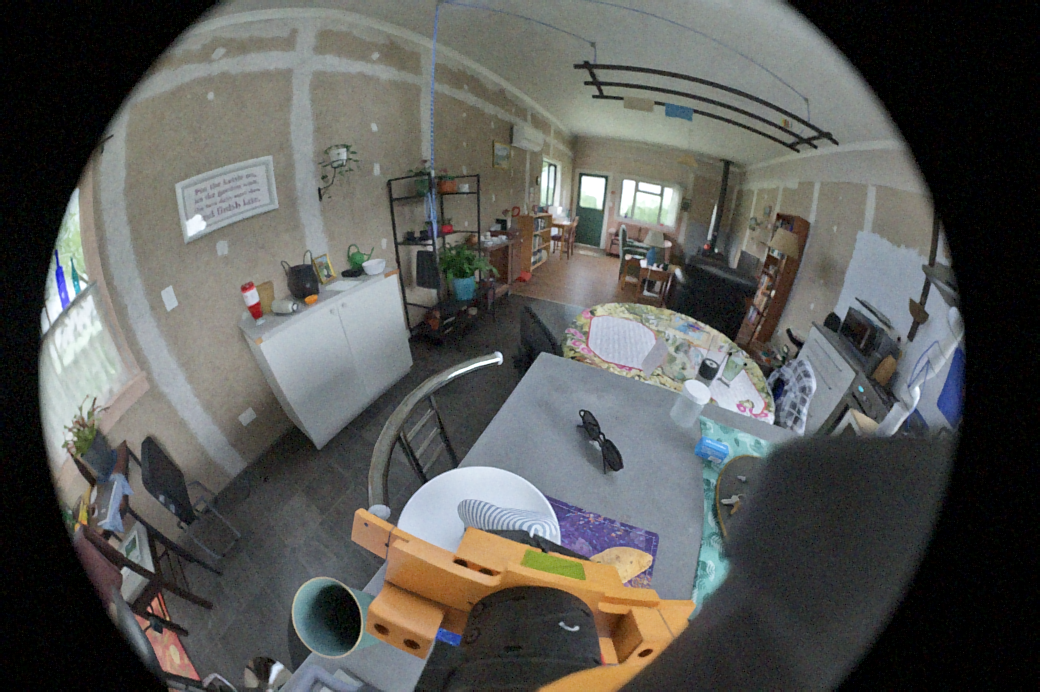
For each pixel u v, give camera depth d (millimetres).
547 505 343
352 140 1258
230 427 1117
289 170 1002
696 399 433
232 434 1133
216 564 670
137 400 506
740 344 2562
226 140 560
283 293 1299
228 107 440
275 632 541
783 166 1860
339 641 140
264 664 370
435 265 1840
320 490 1217
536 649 53
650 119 2755
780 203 2200
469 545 113
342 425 1582
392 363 1826
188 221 591
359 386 1594
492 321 2811
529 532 177
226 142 567
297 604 134
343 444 1492
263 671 333
